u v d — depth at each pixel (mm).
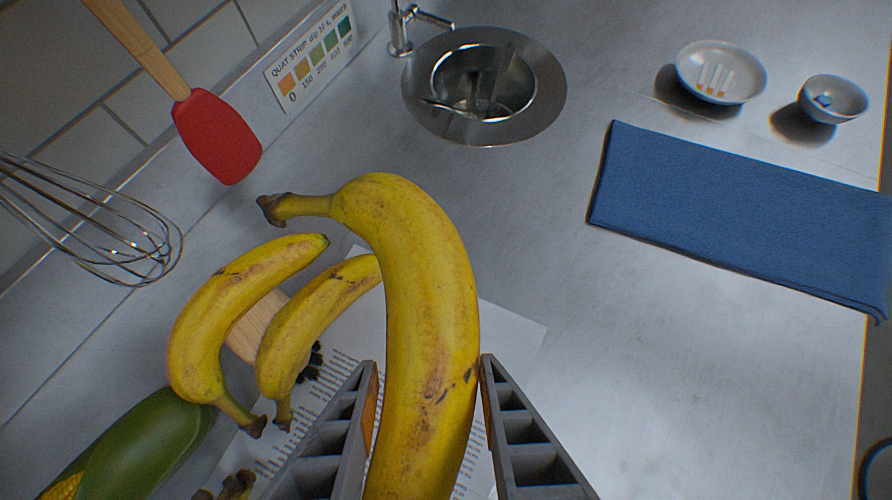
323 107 485
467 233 407
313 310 287
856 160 446
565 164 445
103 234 331
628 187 425
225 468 314
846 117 437
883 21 552
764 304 372
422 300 143
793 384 340
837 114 438
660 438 322
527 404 126
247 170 357
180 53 339
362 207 163
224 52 375
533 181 435
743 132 464
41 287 307
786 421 328
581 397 337
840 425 326
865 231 399
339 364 349
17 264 296
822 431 324
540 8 568
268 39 407
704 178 430
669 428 326
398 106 485
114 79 304
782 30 544
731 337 358
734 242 395
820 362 348
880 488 1022
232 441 322
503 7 569
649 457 316
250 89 399
